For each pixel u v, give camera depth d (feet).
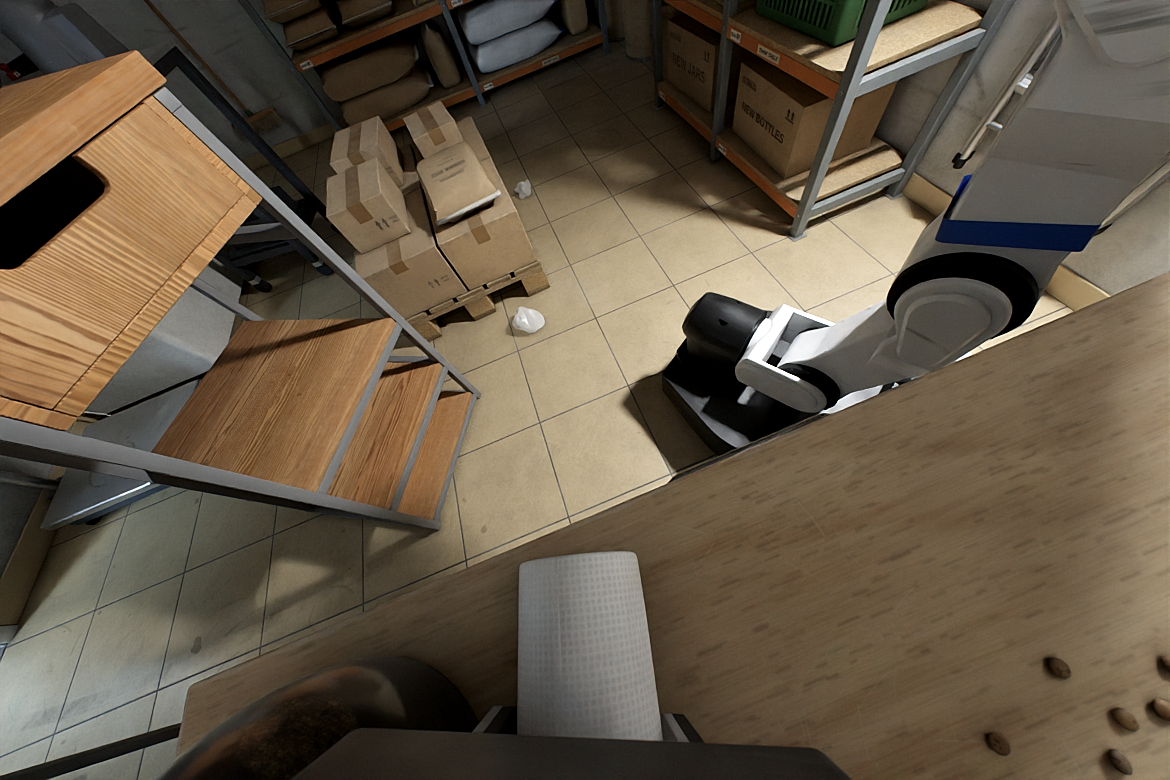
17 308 1.270
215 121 7.932
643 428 3.705
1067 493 0.434
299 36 6.397
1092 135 0.979
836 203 4.256
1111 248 3.052
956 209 1.329
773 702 0.398
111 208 1.472
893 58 3.151
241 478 1.950
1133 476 0.429
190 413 2.853
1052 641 0.378
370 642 0.508
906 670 0.389
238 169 1.895
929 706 0.374
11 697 3.673
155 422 4.639
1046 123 1.006
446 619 0.502
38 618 4.048
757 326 2.745
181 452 2.672
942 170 3.998
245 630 3.527
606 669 0.330
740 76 4.560
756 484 0.506
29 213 2.169
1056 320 0.533
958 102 3.632
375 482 3.060
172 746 3.171
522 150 6.763
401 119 7.701
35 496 4.562
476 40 7.261
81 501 4.244
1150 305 0.516
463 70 8.140
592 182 5.862
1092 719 0.349
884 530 0.452
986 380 0.511
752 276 4.343
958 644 0.391
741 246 4.600
